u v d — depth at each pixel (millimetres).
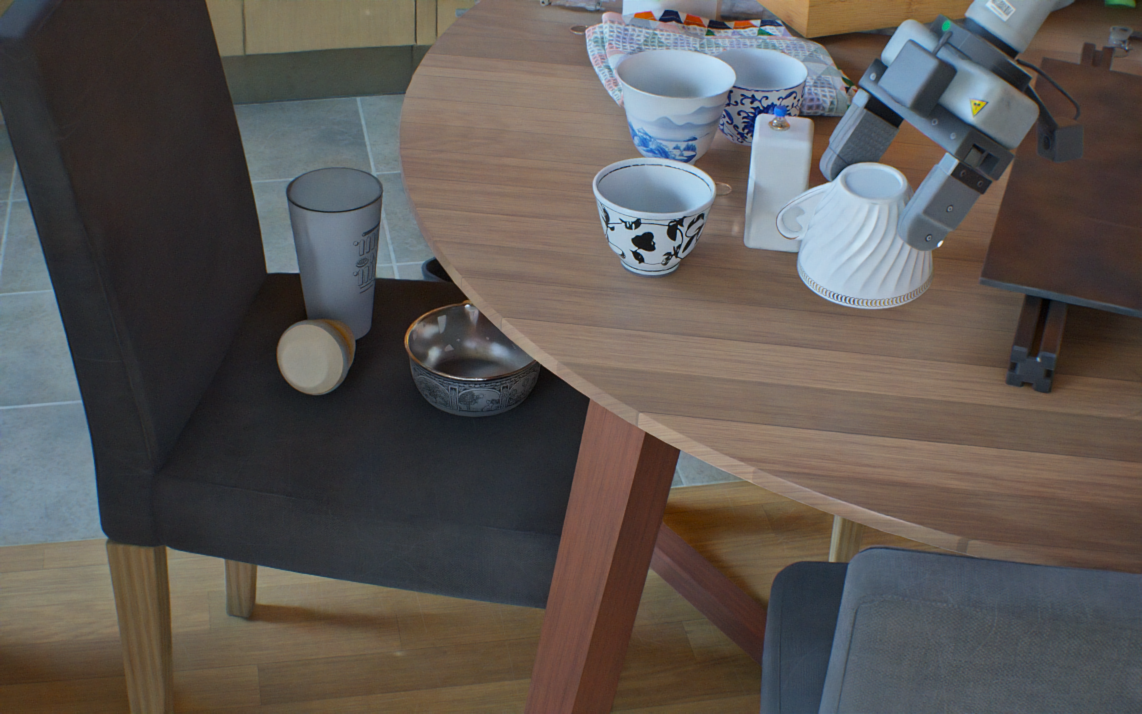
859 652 851
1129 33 1637
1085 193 1289
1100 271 1193
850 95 1471
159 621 1632
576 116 1451
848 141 1121
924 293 1234
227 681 1966
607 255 1263
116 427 1510
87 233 1410
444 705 1949
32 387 2435
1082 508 1032
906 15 1621
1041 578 825
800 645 1369
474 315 1671
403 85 3252
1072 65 1488
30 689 1938
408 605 2087
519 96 1480
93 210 1415
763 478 1058
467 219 1301
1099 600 811
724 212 1322
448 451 1559
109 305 1445
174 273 1554
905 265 1103
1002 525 1017
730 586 2054
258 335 1713
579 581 1362
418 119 1438
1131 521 1023
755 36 1559
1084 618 805
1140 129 1387
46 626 2027
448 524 1494
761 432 1089
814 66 1503
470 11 1632
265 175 2979
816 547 2199
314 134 3112
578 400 1633
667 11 1552
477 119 1441
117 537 1579
